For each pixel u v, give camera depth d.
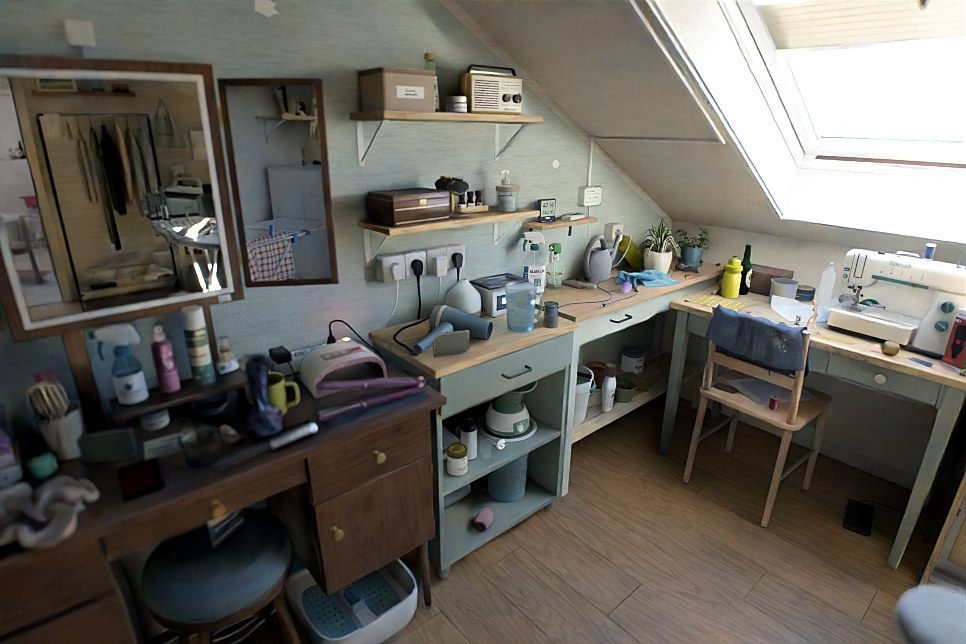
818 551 1.842
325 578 1.283
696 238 2.584
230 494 1.061
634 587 1.705
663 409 2.829
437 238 1.806
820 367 1.822
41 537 0.841
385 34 1.490
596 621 1.582
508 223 2.005
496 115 1.581
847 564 1.781
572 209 2.226
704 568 1.778
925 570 1.632
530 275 2.039
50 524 0.858
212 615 1.092
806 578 1.727
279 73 1.334
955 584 1.581
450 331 1.610
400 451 1.335
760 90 1.812
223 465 1.042
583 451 2.452
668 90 1.611
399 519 1.396
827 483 2.213
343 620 1.546
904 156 1.888
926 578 1.634
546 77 1.843
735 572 1.759
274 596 1.195
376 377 1.447
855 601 1.631
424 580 1.578
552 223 2.040
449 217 1.599
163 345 1.185
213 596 1.106
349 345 1.465
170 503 0.965
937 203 1.827
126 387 1.134
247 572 1.168
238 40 1.252
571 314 1.872
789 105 1.896
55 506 0.895
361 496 1.290
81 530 0.881
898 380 1.641
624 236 2.461
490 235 1.961
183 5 1.158
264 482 1.106
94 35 1.068
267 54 1.303
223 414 1.267
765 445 2.496
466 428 1.720
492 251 1.989
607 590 1.694
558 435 1.928
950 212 1.792
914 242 1.879
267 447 1.102
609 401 2.268
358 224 1.583
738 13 1.558
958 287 1.575
